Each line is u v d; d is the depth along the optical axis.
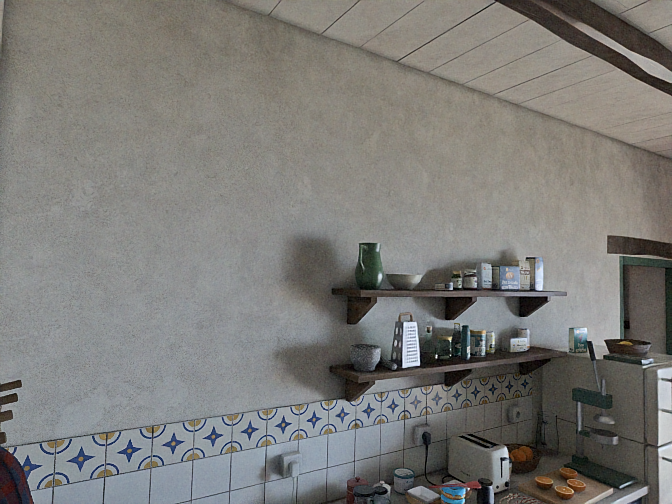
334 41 1.990
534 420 2.663
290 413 1.808
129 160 1.529
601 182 3.149
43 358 1.380
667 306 3.784
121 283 1.503
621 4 1.682
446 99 2.353
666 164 3.700
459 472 2.101
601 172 3.154
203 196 1.660
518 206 2.644
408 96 2.213
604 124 2.968
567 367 2.510
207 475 1.626
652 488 2.130
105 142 1.491
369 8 1.751
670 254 3.671
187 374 1.607
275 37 1.836
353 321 1.932
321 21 1.849
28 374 1.359
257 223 1.769
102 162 1.485
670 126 2.969
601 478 2.143
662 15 1.743
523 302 2.596
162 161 1.586
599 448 2.343
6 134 1.349
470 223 2.420
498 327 2.516
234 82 1.737
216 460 1.644
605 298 3.125
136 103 1.547
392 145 2.147
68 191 1.431
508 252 2.584
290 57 1.870
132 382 1.511
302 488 1.826
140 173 1.546
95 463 1.439
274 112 1.823
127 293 1.512
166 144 1.596
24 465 1.340
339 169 1.981
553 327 2.796
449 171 2.348
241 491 1.692
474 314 2.414
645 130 3.060
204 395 1.637
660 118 2.833
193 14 1.660
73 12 1.454
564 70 2.217
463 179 2.403
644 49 1.839
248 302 1.738
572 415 2.472
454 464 2.130
